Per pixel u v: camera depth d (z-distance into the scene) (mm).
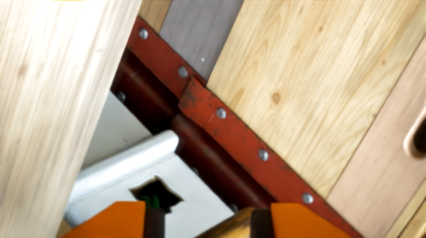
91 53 438
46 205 502
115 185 1538
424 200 1404
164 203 1680
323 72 1462
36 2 384
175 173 1603
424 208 1395
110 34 439
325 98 1471
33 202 490
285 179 1560
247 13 1536
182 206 1552
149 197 1600
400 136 1394
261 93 1556
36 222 507
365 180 1456
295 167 1545
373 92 1409
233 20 1564
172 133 1626
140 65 1781
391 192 1428
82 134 481
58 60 422
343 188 1488
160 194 1681
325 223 94
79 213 1469
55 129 459
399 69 1370
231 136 1618
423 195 1391
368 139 1434
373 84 1406
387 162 1420
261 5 1513
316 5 1442
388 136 1408
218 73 1609
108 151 1592
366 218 1471
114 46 449
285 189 1565
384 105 1401
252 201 1622
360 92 1425
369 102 1418
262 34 1525
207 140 1683
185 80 1666
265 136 1572
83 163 1553
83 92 455
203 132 1695
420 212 1401
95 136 1608
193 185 1595
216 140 1645
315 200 1527
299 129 1521
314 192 1524
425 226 1412
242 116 1596
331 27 1433
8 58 394
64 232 1449
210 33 1605
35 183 479
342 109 1455
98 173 1503
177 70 1673
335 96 1458
